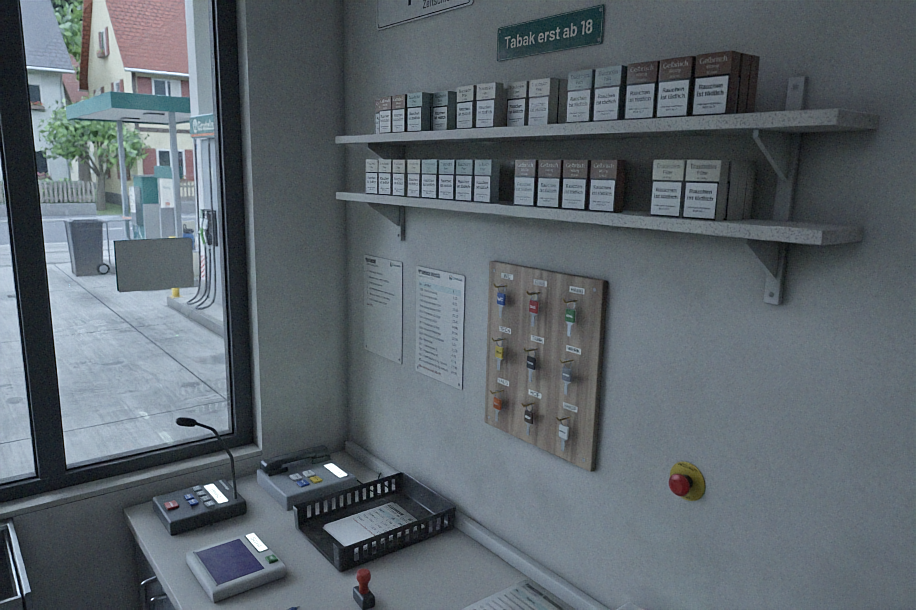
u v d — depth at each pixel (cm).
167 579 152.7
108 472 186.8
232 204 195.5
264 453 208.0
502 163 152.1
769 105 103.4
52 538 174.8
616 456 134.8
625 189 126.2
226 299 201.1
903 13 88.3
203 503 179.2
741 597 116.0
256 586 150.2
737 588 116.4
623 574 136.6
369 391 211.4
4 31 156.1
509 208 131.3
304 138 198.8
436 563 161.1
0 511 167.5
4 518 167.3
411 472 196.7
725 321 113.0
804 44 98.4
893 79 90.0
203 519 174.6
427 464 189.6
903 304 91.9
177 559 160.5
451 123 151.0
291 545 167.5
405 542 166.9
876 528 97.6
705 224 98.6
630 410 130.8
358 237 206.7
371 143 176.3
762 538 111.8
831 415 100.9
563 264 140.6
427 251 178.7
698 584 122.6
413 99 154.7
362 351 212.3
